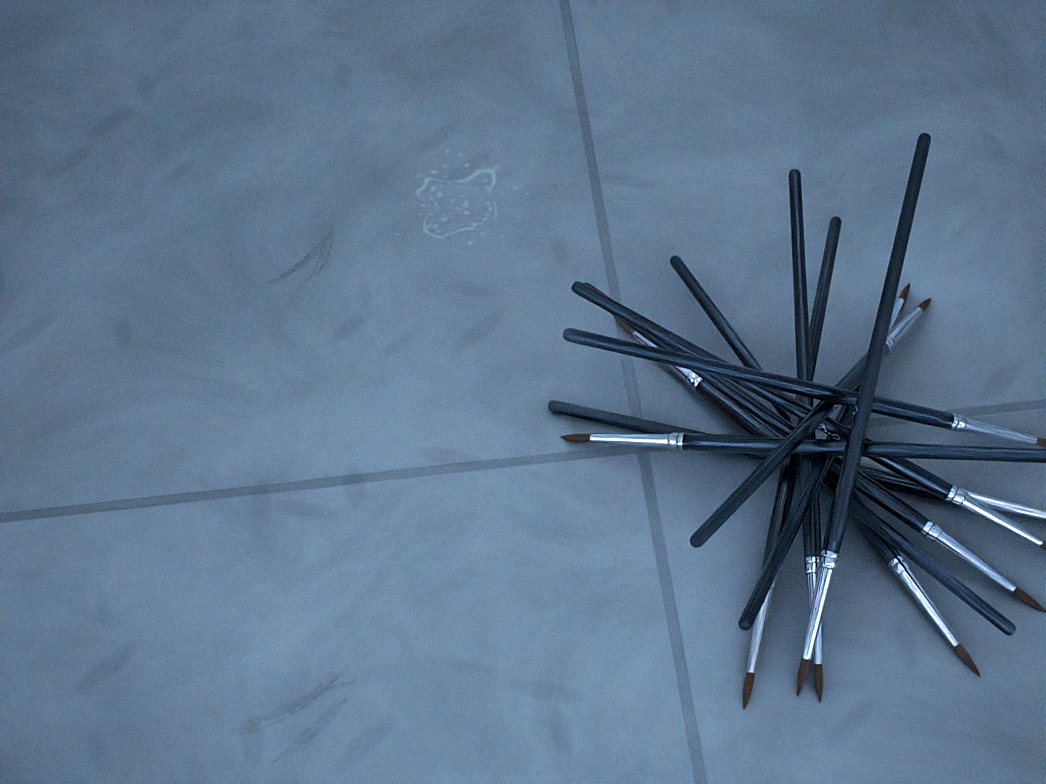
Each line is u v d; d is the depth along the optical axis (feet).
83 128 2.505
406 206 2.397
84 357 2.267
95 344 2.278
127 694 1.987
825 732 1.929
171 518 2.120
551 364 2.233
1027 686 1.952
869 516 2.030
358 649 2.009
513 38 2.579
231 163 2.455
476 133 2.471
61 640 2.030
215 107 2.519
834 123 2.457
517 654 1.998
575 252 2.339
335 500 2.127
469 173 2.428
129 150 2.477
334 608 2.041
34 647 2.026
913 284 2.287
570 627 2.015
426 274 2.326
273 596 2.053
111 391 2.234
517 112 2.492
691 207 2.377
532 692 1.970
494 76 2.535
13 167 2.466
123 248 2.372
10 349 2.279
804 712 1.944
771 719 1.941
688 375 2.187
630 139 2.454
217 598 2.054
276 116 2.505
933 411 2.060
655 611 2.023
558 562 2.066
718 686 1.966
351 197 2.410
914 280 2.290
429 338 2.264
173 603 2.053
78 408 2.220
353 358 2.250
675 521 2.092
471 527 2.098
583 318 2.274
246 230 2.382
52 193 2.434
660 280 2.306
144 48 2.595
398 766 1.924
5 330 2.297
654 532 2.084
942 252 2.316
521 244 2.350
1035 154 2.410
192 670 2.001
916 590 2.005
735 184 2.398
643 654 1.992
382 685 1.982
